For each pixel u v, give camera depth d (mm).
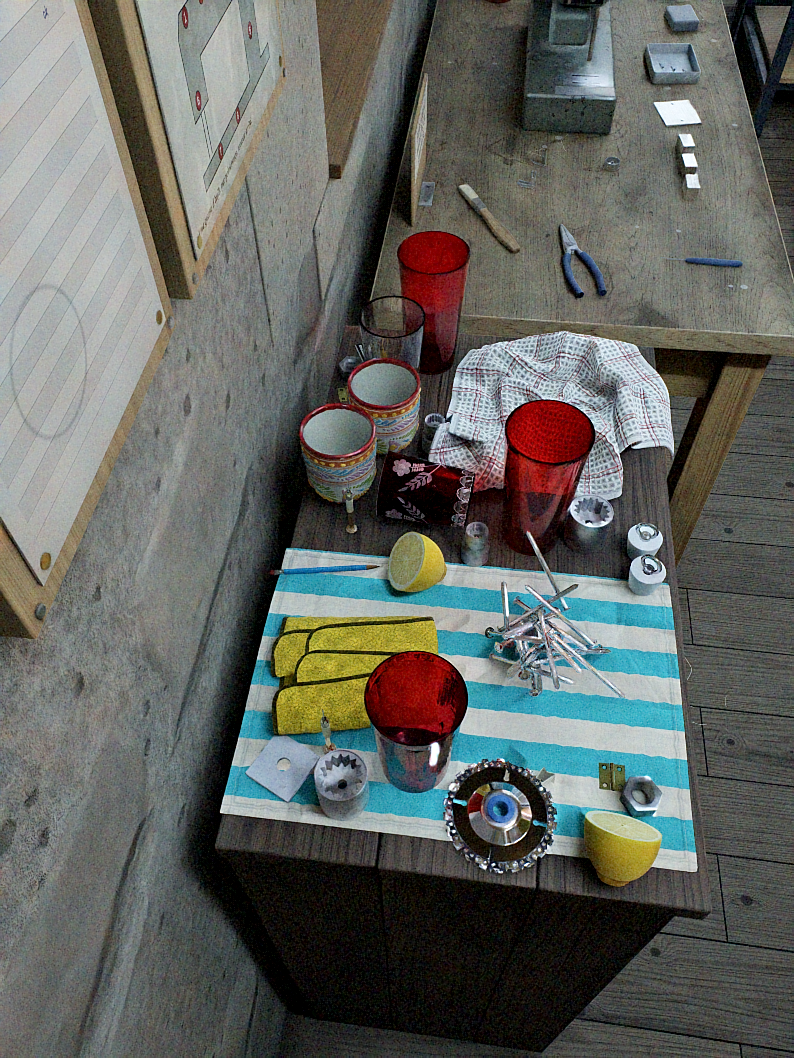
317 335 1240
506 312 1373
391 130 1863
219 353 785
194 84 565
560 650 811
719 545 2165
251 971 1188
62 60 397
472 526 898
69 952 581
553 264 1451
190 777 816
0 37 348
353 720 786
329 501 957
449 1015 1312
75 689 550
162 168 529
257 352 917
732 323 1348
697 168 1633
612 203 1564
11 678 470
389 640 823
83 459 450
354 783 738
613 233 1505
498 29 2026
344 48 1420
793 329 1336
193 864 855
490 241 1496
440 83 1863
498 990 1110
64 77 399
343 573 910
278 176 930
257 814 750
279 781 764
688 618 2031
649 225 1519
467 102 1809
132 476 609
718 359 1443
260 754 780
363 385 992
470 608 880
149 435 634
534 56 1769
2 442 373
